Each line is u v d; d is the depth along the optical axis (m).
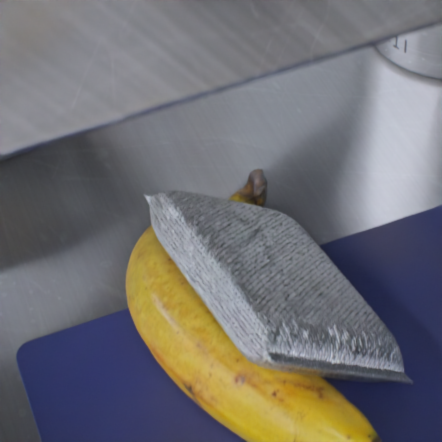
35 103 0.196
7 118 0.196
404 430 0.565
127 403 0.576
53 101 0.198
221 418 0.549
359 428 0.534
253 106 0.727
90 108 0.201
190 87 0.207
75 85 0.198
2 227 0.659
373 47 0.765
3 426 0.571
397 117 0.720
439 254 0.640
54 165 0.693
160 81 0.204
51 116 0.199
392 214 0.665
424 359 0.593
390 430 0.565
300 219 0.663
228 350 0.547
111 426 0.567
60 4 0.189
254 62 0.210
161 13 0.198
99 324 0.609
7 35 0.188
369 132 0.711
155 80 0.204
